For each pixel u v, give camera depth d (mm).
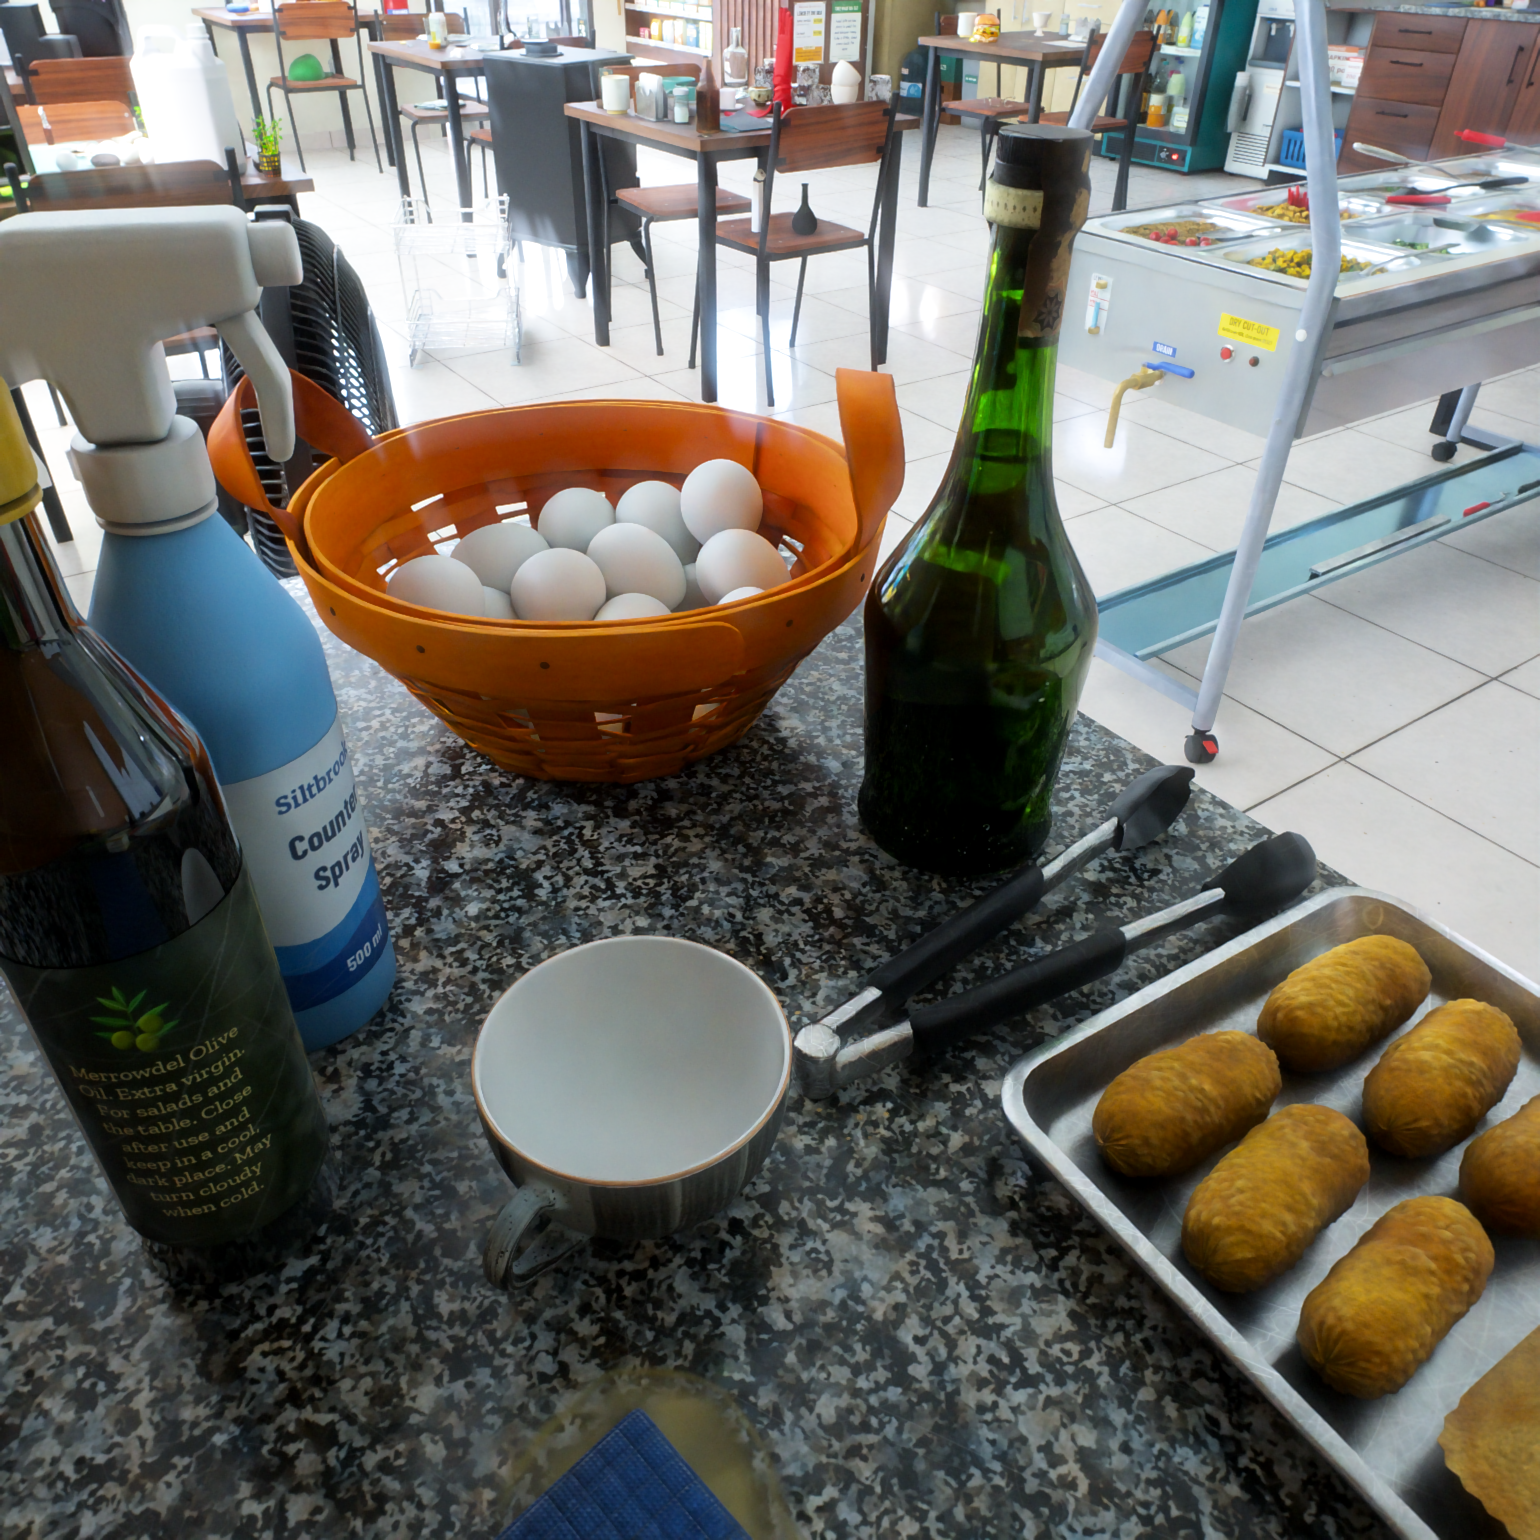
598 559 616
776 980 477
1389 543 2709
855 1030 444
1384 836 2064
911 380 3974
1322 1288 344
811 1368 352
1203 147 6882
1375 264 1976
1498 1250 384
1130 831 546
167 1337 357
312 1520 318
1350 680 2476
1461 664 2533
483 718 527
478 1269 376
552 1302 367
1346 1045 426
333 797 401
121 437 326
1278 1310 367
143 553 342
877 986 446
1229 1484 328
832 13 6819
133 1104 315
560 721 511
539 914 507
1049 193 387
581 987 418
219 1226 351
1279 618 2686
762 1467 330
